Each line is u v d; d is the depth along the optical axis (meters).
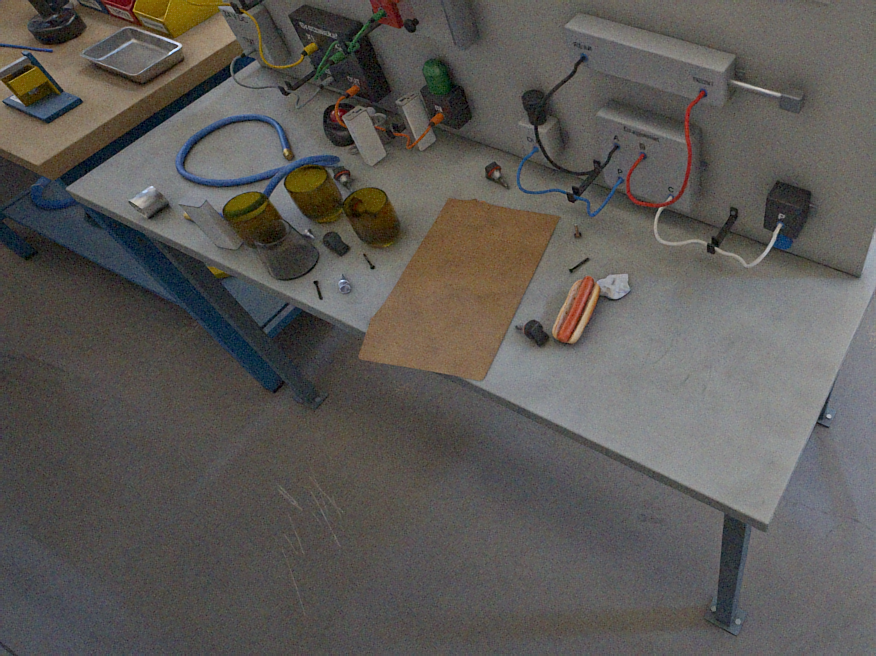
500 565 1.738
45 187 2.330
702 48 0.951
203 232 1.251
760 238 1.201
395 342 1.098
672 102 1.062
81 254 2.158
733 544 1.167
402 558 1.752
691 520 1.797
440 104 1.270
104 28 1.568
